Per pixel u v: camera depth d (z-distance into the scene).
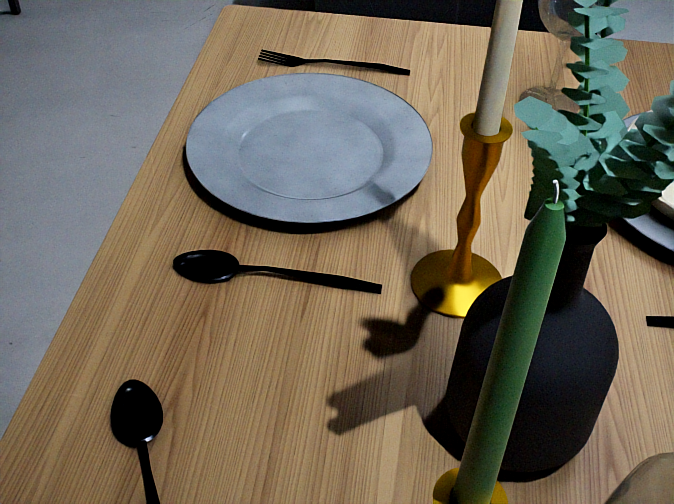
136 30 2.568
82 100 2.280
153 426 0.625
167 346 0.688
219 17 1.101
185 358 0.679
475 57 1.039
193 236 0.787
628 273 0.762
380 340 0.697
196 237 0.786
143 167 0.863
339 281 0.738
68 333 0.696
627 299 0.738
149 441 0.620
